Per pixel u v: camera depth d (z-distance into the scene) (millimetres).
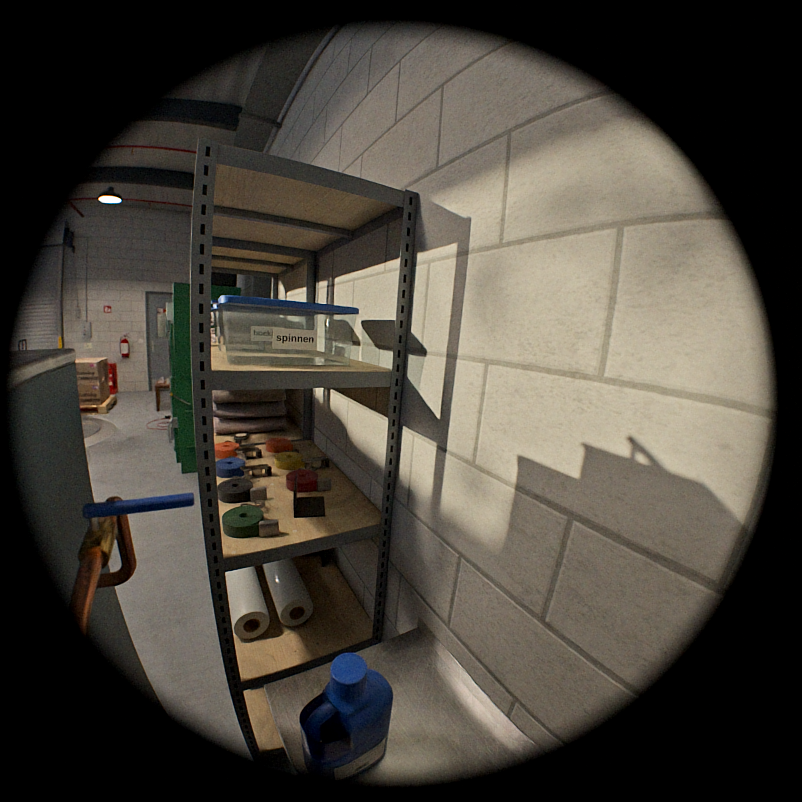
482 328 646
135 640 1403
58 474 361
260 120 2049
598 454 460
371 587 1136
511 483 600
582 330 473
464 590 719
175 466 3436
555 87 456
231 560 767
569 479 501
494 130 580
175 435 3238
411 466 885
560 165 476
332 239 1253
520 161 539
